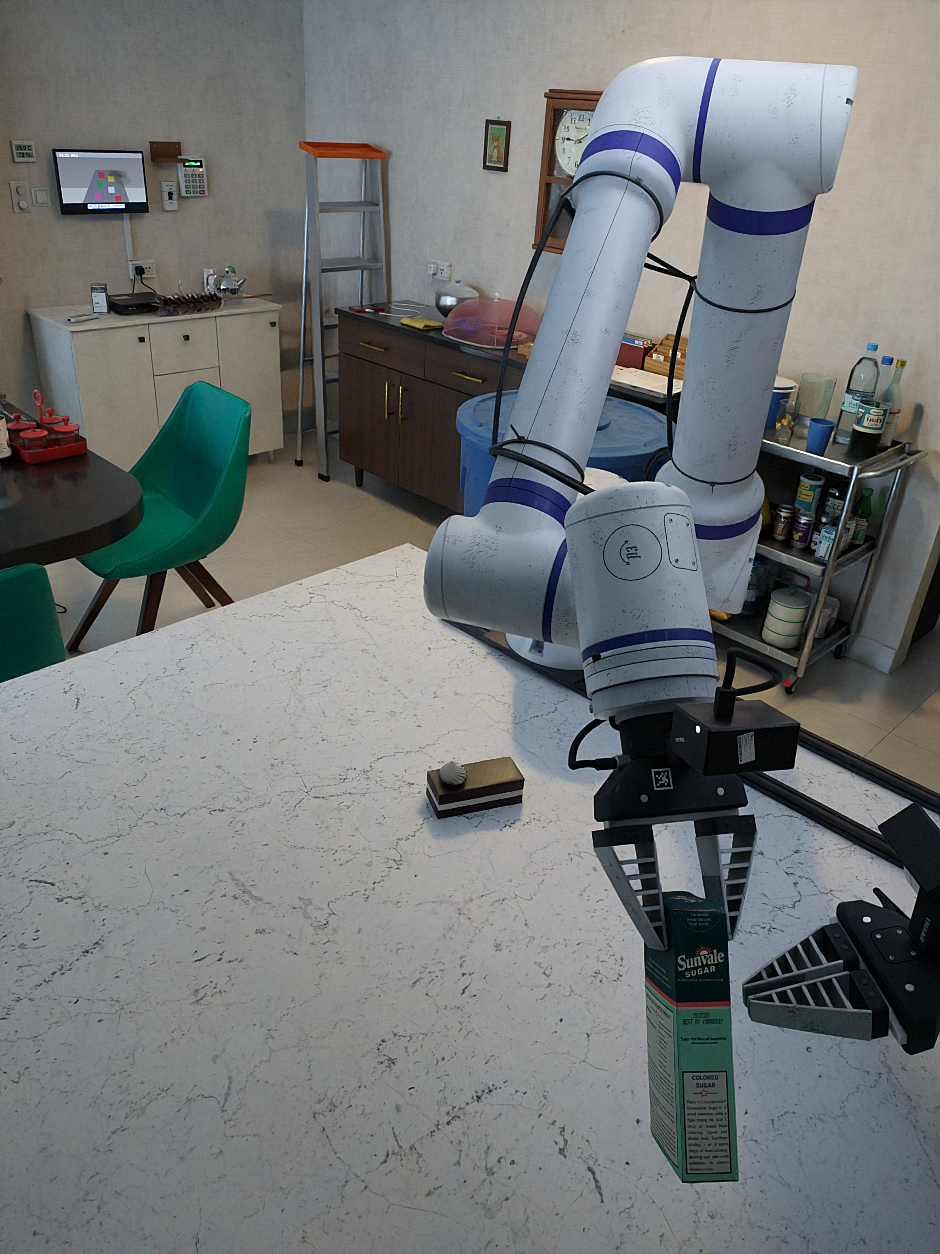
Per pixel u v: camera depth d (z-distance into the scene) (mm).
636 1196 797
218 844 1137
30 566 1792
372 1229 761
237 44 4224
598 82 3416
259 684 1450
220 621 1614
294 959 993
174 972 969
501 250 3983
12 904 1035
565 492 865
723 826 670
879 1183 821
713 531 1300
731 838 1205
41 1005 925
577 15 3392
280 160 4592
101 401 3989
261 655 1525
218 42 4161
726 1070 617
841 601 3374
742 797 676
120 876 1081
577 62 3451
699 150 982
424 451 4083
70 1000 932
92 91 3876
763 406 1195
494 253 4016
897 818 632
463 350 3707
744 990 665
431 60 3932
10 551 2084
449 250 4195
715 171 999
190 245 4435
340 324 4221
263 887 1080
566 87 3516
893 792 1311
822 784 1317
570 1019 949
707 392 1178
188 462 3075
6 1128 815
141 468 3046
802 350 3187
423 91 4015
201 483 3045
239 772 1260
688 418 1227
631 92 974
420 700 1439
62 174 3861
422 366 3923
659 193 963
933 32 2633
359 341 4164
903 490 3092
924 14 2635
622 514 683
